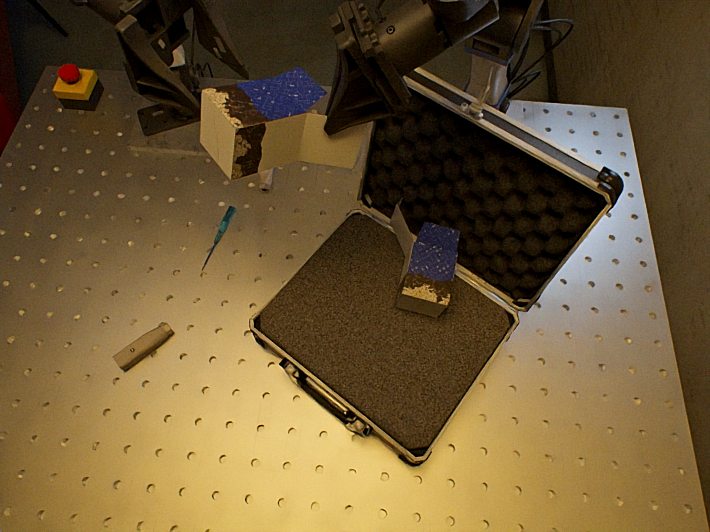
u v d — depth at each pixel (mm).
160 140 1067
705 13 1228
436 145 732
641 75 1511
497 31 689
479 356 795
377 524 758
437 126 711
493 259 813
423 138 751
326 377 778
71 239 975
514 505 770
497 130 640
